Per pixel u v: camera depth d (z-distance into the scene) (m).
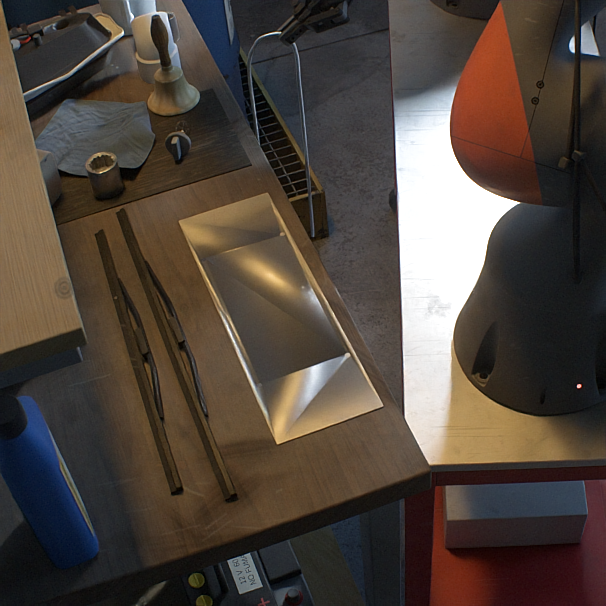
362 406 1.207
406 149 1.656
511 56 1.044
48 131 1.599
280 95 3.021
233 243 1.398
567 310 1.203
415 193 1.586
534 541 1.757
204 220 1.433
